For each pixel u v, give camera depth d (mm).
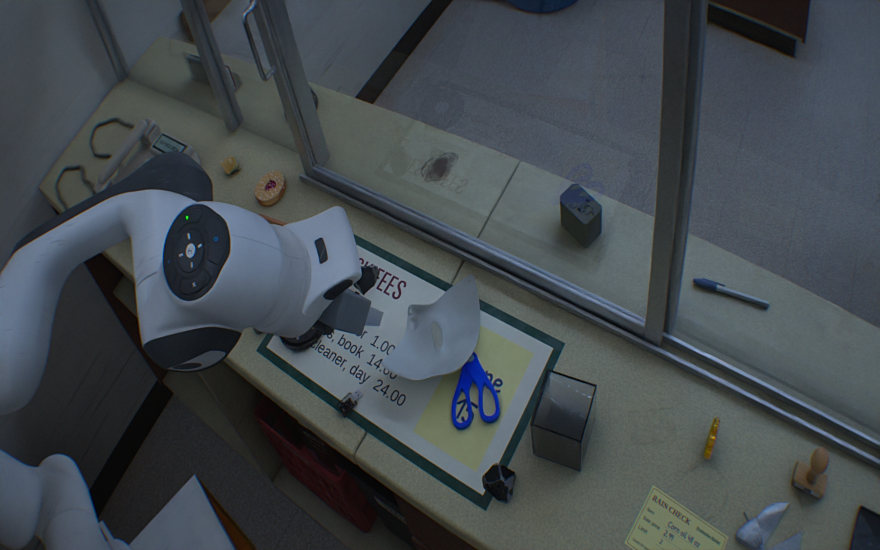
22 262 578
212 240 547
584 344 1055
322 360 1139
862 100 2479
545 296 1107
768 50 2751
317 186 1361
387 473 1006
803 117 2493
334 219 674
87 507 882
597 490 923
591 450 958
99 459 2119
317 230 673
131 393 2204
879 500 782
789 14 2559
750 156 2439
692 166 814
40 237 596
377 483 1746
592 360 1037
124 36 1820
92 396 2041
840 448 846
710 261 1084
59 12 1582
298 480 1974
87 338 1975
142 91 1752
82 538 824
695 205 2370
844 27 2761
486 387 1051
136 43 1869
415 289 1180
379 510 1705
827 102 2513
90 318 1970
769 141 2461
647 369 1007
